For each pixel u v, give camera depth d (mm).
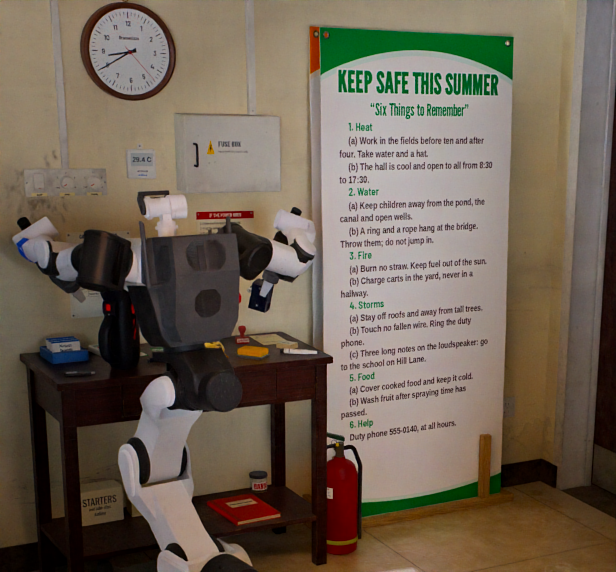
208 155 4513
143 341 4653
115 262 3682
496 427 5445
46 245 3831
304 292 4950
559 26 5276
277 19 4627
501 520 5326
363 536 5090
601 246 5478
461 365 5273
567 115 5336
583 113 5270
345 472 4820
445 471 5354
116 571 4130
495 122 5088
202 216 4654
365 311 4968
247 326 4857
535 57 5250
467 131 5030
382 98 4800
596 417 5695
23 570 4622
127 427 4702
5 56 4177
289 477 5118
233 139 4547
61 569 4665
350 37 4678
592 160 5354
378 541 5048
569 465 5705
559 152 5411
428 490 5329
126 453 4037
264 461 5039
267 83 4664
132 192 4499
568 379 5579
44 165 4321
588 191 5383
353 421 5059
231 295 3770
